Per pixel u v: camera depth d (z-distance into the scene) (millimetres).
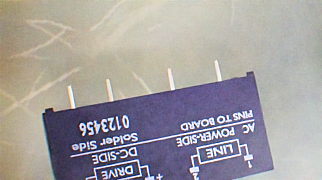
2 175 114
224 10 138
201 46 135
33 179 116
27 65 120
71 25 125
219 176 122
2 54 118
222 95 125
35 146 118
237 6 140
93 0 127
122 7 129
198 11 136
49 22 123
